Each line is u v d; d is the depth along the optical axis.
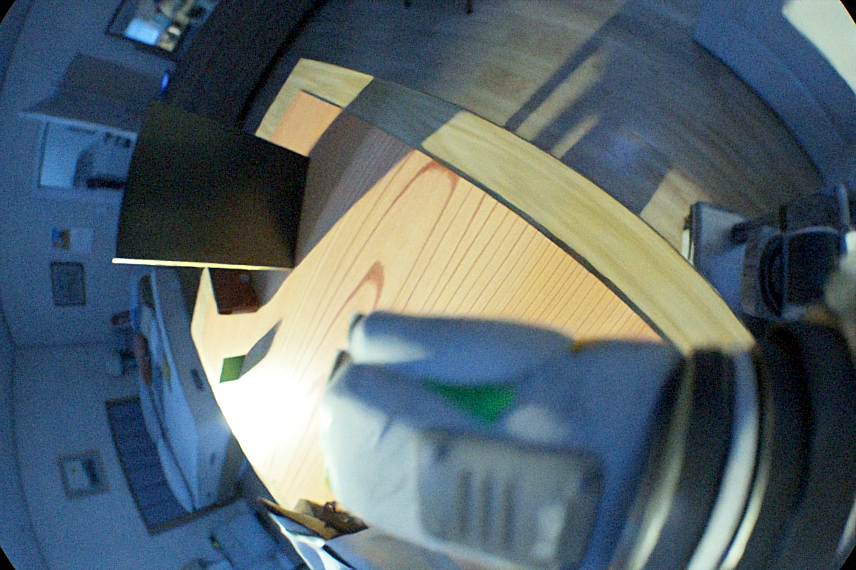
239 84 1.625
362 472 0.066
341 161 0.322
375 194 0.295
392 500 0.060
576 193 0.204
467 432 0.052
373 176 0.297
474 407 0.054
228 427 1.247
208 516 1.679
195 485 1.357
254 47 1.471
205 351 0.545
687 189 0.649
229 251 0.267
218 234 0.252
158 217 0.185
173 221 0.201
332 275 0.323
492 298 0.236
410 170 0.275
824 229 0.099
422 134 0.271
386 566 0.231
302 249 0.351
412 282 0.272
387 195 0.288
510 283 0.229
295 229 0.349
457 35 1.034
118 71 0.863
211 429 1.141
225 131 0.231
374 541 0.257
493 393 0.055
